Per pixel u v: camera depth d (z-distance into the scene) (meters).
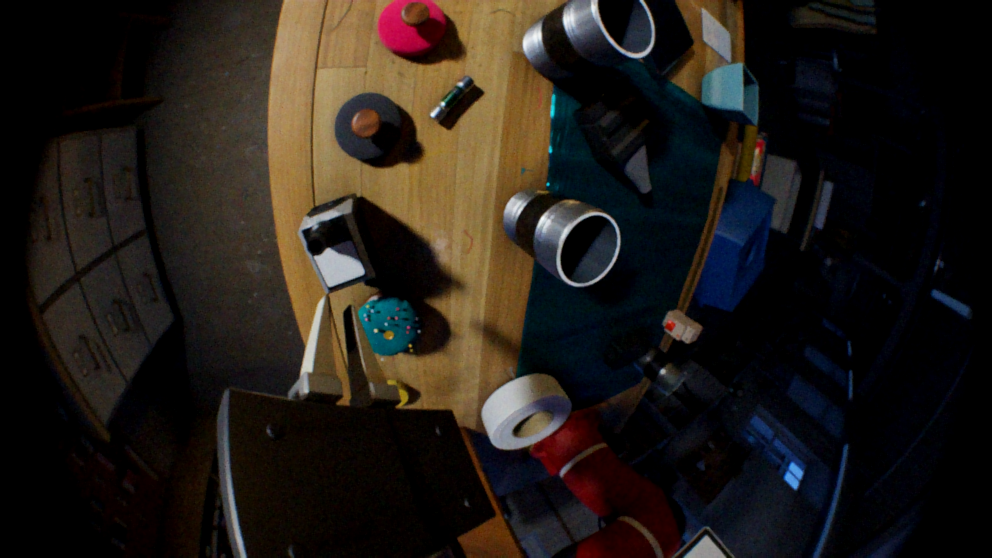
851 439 1.848
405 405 0.377
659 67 0.264
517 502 2.145
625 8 0.148
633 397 0.731
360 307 0.283
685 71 0.301
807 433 2.389
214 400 1.010
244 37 0.467
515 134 0.265
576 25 0.149
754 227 0.811
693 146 0.376
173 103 0.415
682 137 0.357
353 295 0.274
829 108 1.707
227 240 0.802
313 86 0.168
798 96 2.087
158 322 0.569
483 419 0.446
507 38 0.211
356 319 0.159
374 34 0.166
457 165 0.258
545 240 0.226
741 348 4.711
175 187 0.577
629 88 0.256
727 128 0.397
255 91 0.613
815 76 1.475
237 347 0.993
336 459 0.081
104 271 0.260
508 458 0.591
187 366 0.861
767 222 0.934
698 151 0.387
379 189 0.238
